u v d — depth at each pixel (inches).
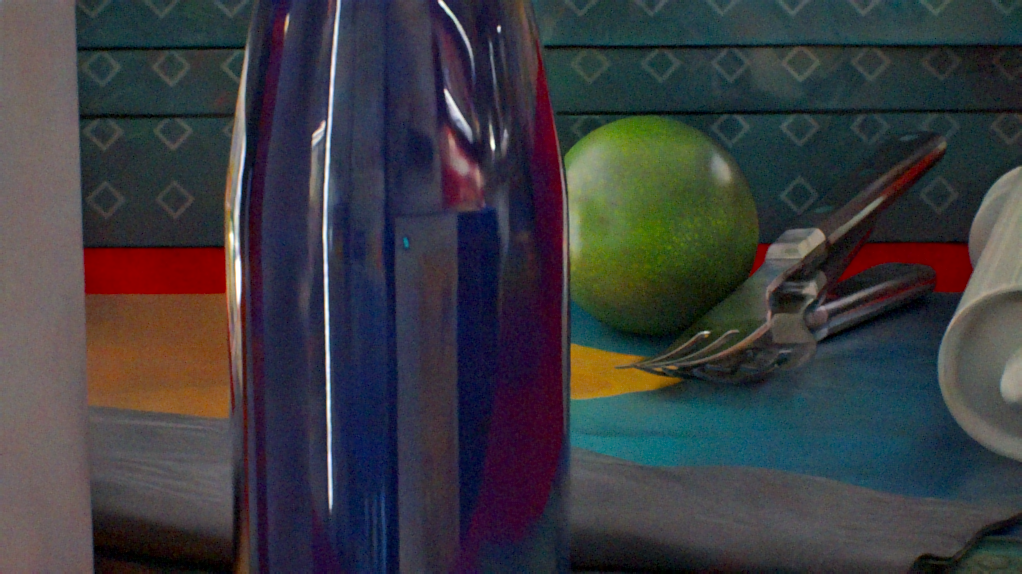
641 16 43.91
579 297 36.69
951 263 42.88
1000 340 30.16
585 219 36.07
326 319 21.36
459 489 21.58
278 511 21.86
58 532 20.80
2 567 20.51
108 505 25.95
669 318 36.42
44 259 20.39
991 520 27.21
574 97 44.31
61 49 20.37
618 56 44.19
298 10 21.38
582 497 26.86
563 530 22.45
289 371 21.58
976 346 30.31
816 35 43.82
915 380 34.57
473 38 21.32
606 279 36.05
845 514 27.48
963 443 31.28
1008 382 29.73
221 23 44.28
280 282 21.51
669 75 44.23
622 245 35.82
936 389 34.14
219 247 44.83
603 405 33.44
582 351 36.38
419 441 21.44
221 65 44.28
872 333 37.49
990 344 30.22
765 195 44.53
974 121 44.30
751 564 24.85
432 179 21.18
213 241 44.75
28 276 20.30
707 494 27.49
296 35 21.37
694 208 35.91
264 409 21.81
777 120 44.33
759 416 32.85
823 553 24.80
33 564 20.65
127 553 26.24
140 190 44.63
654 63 44.20
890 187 38.25
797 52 44.15
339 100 21.19
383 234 21.17
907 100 44.26
